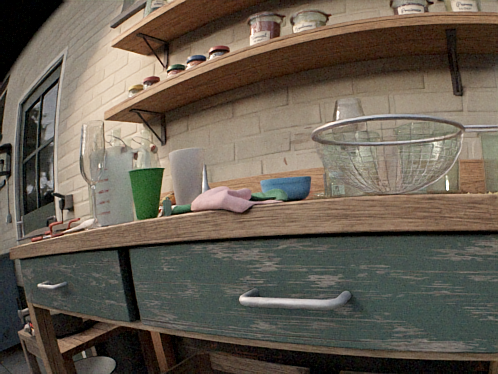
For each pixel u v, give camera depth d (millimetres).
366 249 347
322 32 675
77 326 1050
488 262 313
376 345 368
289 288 384
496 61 740
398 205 318
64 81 1274
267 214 361
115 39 862
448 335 341
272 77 925
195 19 891
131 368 1483
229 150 1041
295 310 388
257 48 729
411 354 379
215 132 1043
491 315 323
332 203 337
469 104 799
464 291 326
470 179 831
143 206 623
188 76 805
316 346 414
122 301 489
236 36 940
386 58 834
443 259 326
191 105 1048
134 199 621
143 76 1087
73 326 1034
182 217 398
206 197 388
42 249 555
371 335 367
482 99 783
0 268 1750
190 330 449
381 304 356
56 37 1256
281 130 977
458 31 621
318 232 349
